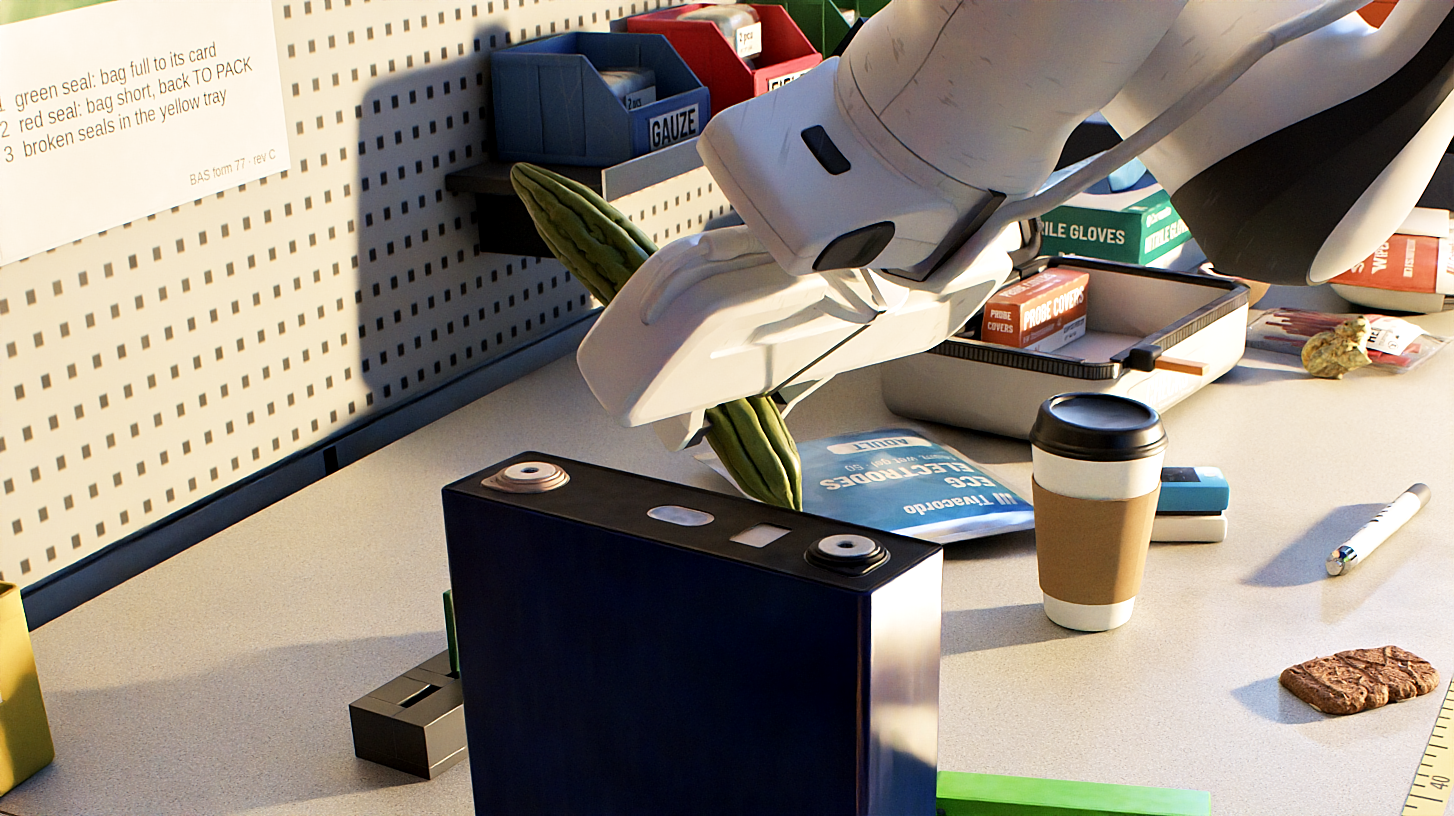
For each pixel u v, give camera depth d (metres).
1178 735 0.837
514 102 1.275
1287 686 0.875
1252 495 1.099
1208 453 1.164
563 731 0.661
